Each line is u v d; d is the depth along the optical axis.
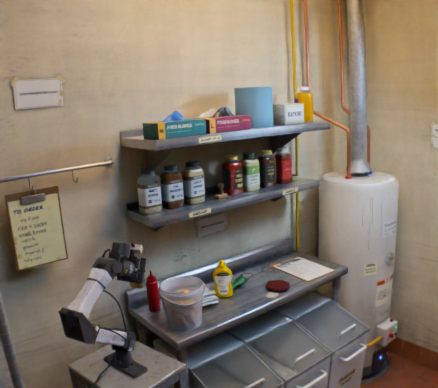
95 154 1.909
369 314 2.622
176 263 2.276
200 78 2.188
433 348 2.748
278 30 2.464
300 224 2.839
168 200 2.001
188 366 1.918
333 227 2.589
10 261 1.738
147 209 1.936
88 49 1.804
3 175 1.670
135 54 1.946
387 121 2.767
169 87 2.086
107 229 2.003
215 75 2.241
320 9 2.662
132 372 1.582
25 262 1.706
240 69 2.337
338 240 2.579
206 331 1.861
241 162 2.289
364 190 2.440
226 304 2.095
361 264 2.545
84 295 1.412
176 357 1.994
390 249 2.579
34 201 1.690
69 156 1.836
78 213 1.902
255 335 2.158
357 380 2.370
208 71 2.211
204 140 1.869
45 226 1.740
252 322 2.290
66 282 1.912
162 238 2.199
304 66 2.643
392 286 2.960
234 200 2.135
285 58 2.532
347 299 2.624
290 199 2.741
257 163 2.298
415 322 2.844
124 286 2.103
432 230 2.644
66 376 1.970
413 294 2.829
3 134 1.644
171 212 1.962
